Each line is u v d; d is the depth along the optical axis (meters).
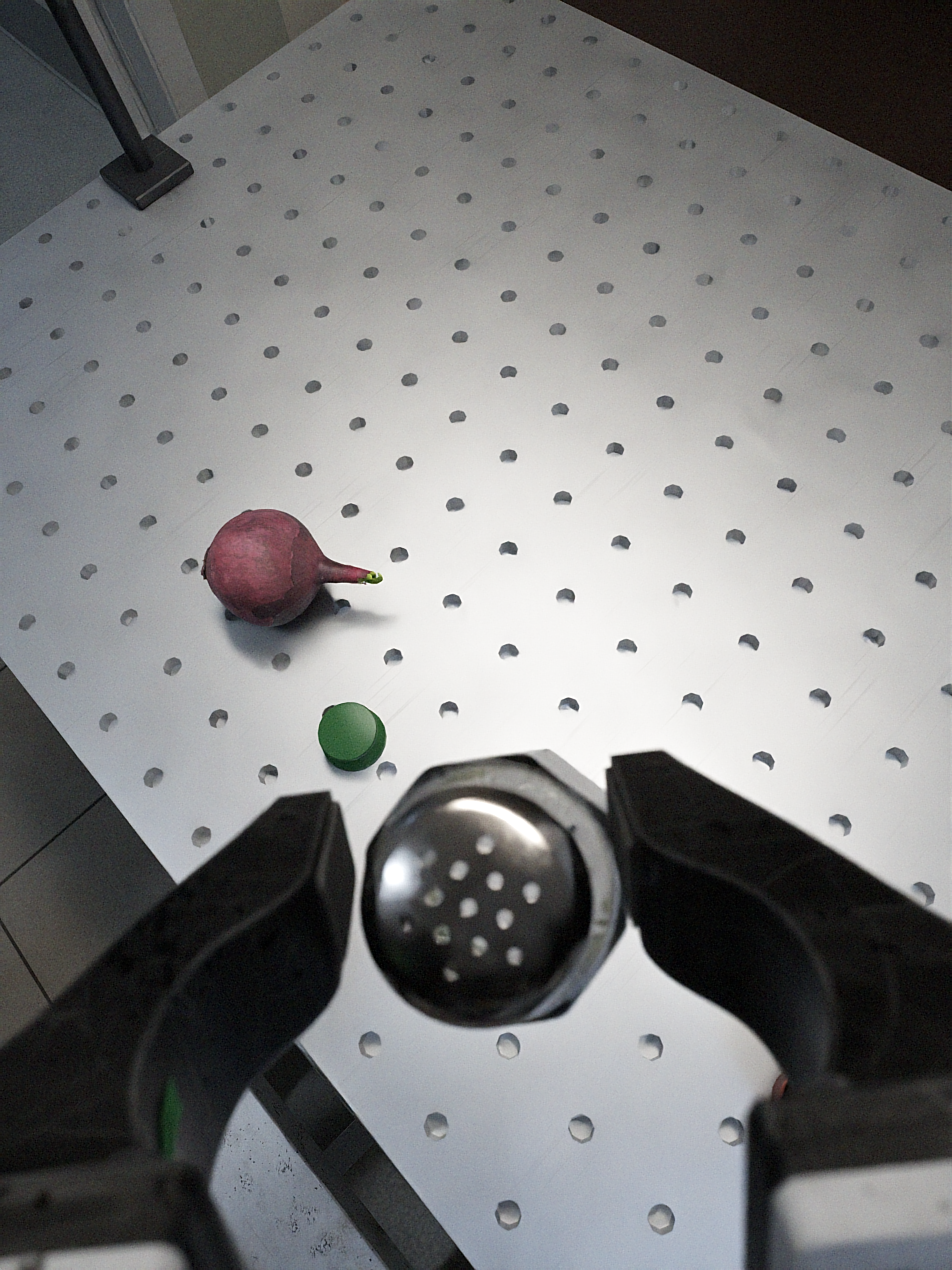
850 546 0.522
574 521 0.551
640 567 0.532
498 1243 0.399
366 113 0.737
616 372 0.595
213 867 0.113
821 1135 0.058
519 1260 0.395
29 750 1.316
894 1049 0.073
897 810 0.457
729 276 0.619
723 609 0.514
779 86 1.728
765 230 0.632
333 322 0.644
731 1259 0.386
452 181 0.691
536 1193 0.405
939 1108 0.059
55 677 0.547
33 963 1.184
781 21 1.807
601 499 0.555
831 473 0.544
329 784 0.498
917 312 0.587
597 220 0.665
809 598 0.511
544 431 0.582
